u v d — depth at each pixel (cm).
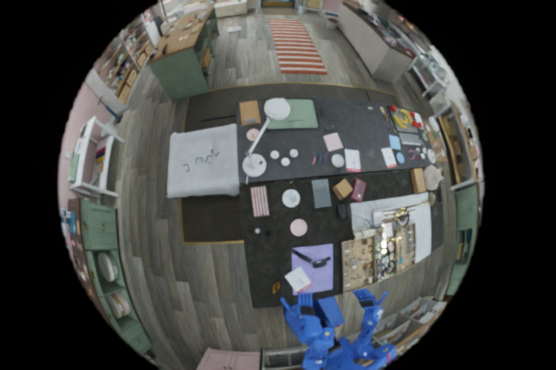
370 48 204.9
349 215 102.6
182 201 193.4
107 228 152.5
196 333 157.6
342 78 237.0
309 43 254.2
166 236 184.2
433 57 144.0
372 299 58.7
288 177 108.9
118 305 120.1
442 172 87.1
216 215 191.5
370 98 231.3
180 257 180.0
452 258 177.2
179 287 171.8
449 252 180.9
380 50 181.8
